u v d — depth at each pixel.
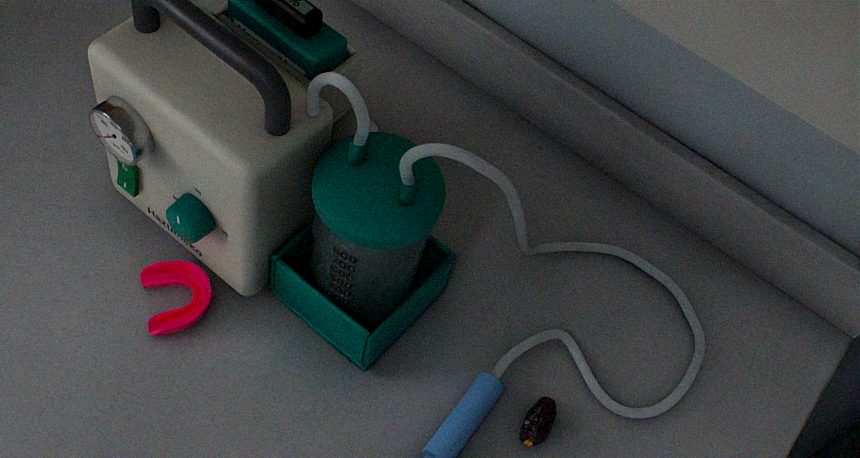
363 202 0.737
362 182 0.747
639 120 0.964
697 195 0.962
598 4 0.914
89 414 0.804
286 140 0.737
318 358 0.861
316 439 0.821
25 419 0.794
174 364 0.838
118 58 0.754
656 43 0.901
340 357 0.865
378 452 0.823
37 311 0.846
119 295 0.865
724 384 0.908
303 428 0.824
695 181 0.952
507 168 1.009
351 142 0.736
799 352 0.940
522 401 0.868
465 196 0.981
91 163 0.936
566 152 1.032
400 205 0.741
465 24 1.012
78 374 0.821
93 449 0.789
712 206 0.959
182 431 0.807
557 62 0.994
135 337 0.846
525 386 0.876
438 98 1.046
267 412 0.827
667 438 0.870
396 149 0.770
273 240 0.823
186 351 0.846
